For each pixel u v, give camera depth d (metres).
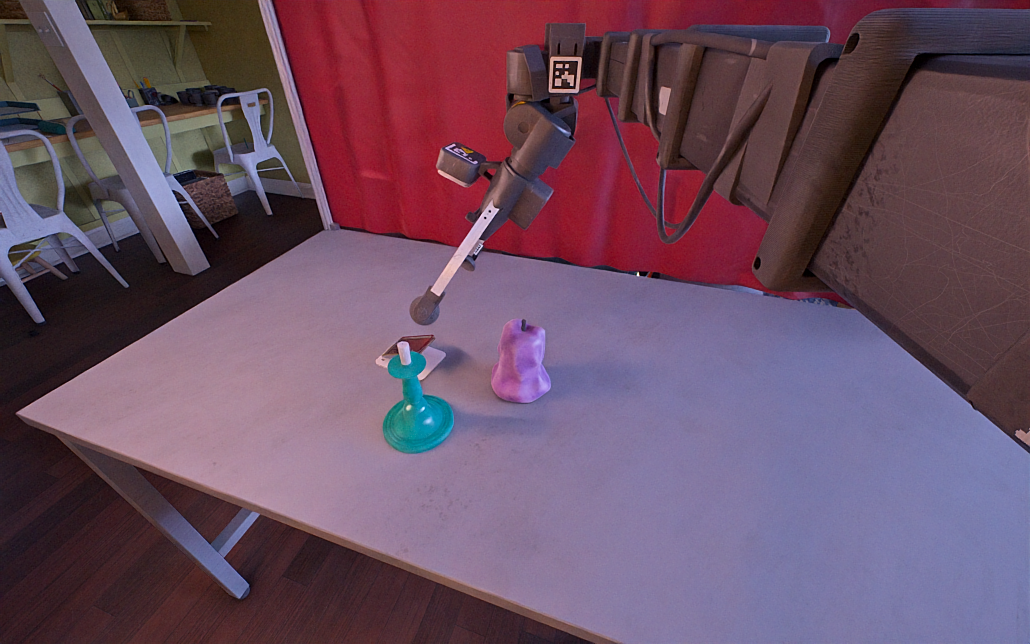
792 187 0.092
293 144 3.193
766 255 0.101
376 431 0.566
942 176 0.066
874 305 0.078
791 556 0.436
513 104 0.447
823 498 0.490
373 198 1.046
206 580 1.069
